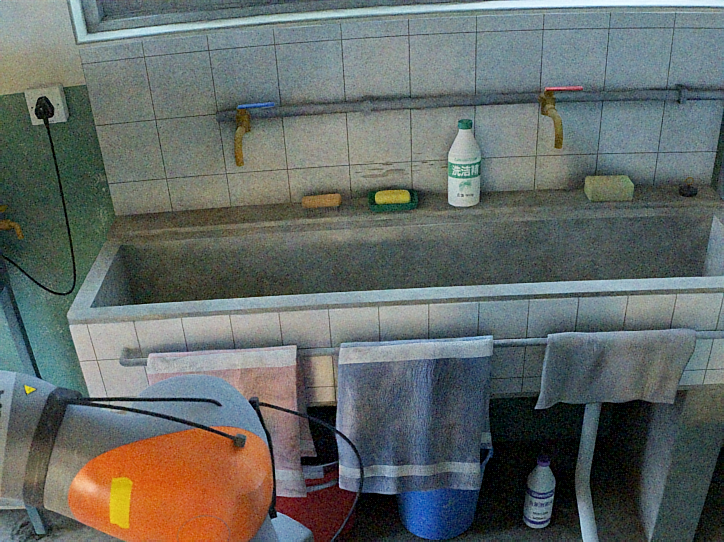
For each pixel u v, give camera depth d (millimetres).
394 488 1858
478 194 1939
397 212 1948
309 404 1817
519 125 1901
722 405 1842
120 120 1912
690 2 1736
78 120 1919
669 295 1617
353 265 1983
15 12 1756
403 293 1668
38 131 1935
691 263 1951
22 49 1810
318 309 1666
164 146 1952
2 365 2376
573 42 1774
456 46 1791
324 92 1865
